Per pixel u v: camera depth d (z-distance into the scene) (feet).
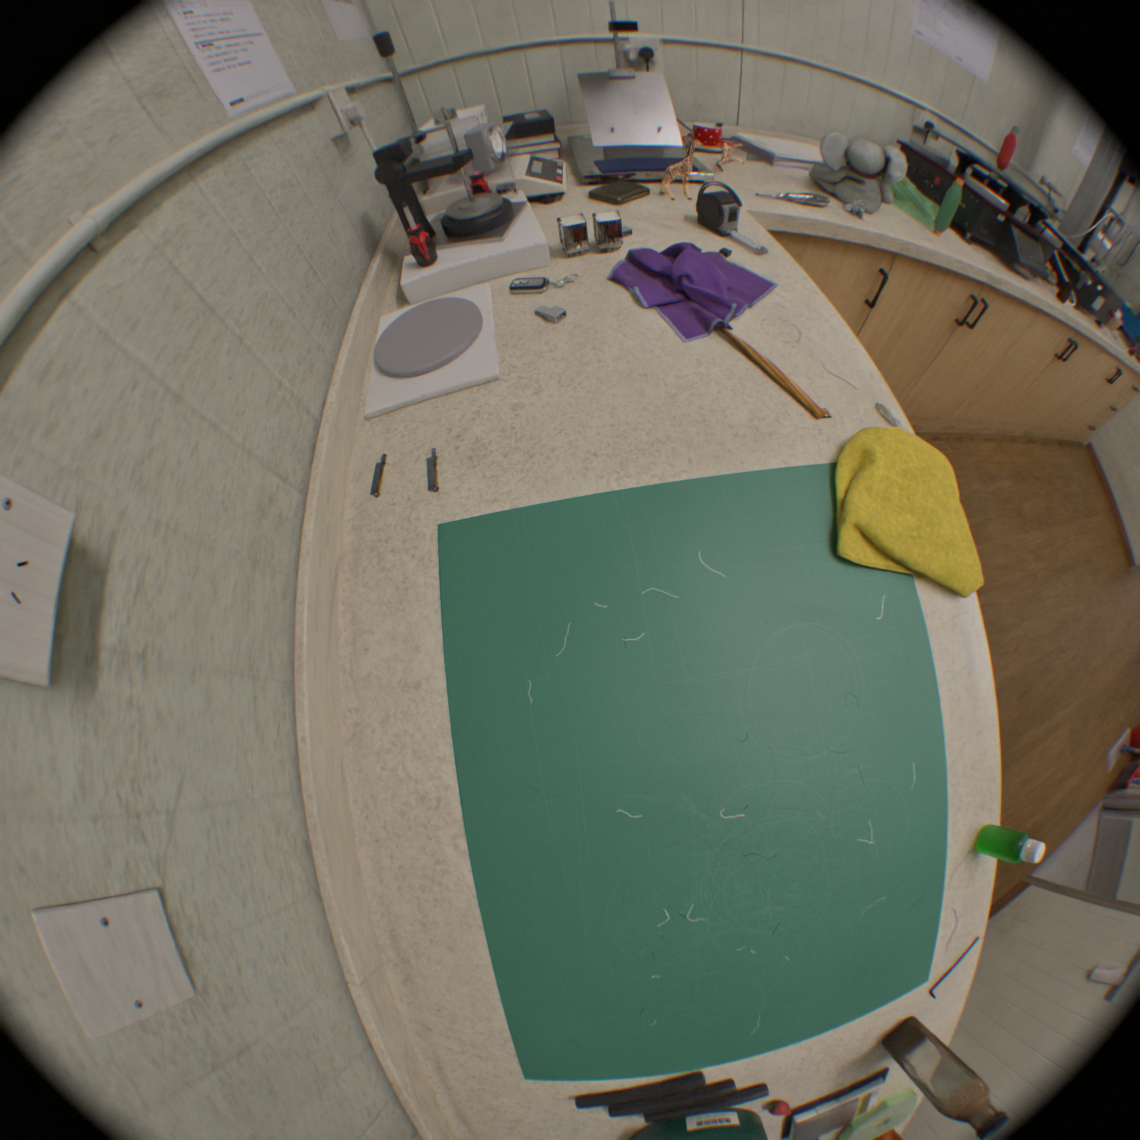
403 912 0.911
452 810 0.993
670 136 1.643
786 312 1.338
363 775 1.048
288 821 0.810
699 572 1.080
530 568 1.147
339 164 1.133
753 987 0.701
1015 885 2.044
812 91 1.368
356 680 1.134
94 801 0.311
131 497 0.514
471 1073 0.679
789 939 0.738
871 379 1.199
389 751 1.061
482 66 1.482
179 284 0.534
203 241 0.560
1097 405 2.289
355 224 1.406
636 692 1.016
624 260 1.497
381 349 1.445
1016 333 1.954
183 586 0.655
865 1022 0.540
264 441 0.963
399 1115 0.462
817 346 1.269
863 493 1.004
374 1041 0.623
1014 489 3.650
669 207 1.691
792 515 1.086
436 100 1.759
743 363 1.276
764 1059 0.577
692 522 1.122
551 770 0.987
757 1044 0.607
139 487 0.534
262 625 0.908
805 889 0.783
